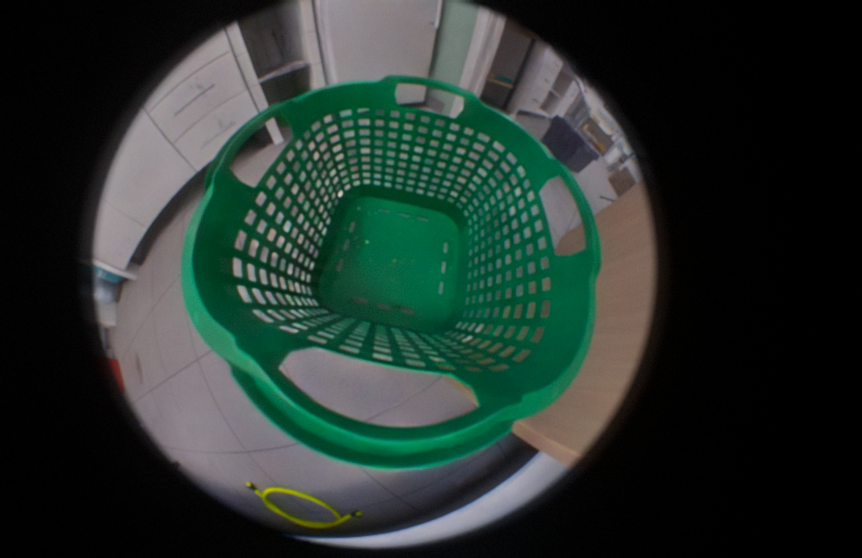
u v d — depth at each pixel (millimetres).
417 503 179
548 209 482
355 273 399
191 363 308
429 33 249
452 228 436
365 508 175
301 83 512
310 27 171
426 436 53
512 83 582
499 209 264
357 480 228
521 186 202
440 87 176
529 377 84
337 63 326
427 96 630
